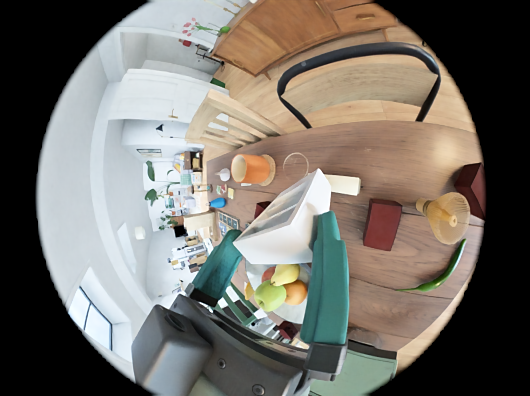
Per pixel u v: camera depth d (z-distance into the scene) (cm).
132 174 246.4
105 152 77.5
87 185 55.6
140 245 253.6
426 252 7.4
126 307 65.3
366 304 15.0
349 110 63.1
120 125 122.9
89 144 48.7
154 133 198.6
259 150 36.8
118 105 60.9
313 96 21.5
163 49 97.7
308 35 39.0
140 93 78.5
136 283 113.4
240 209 48.6
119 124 117.3
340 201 21.2
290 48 57.6
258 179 31.0
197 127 43.8
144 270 224.1
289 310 26.0
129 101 71.7
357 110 58.7
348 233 20.2
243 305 123.4
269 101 117.7
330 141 21.0
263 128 42.3
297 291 23.3
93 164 62.6
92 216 63.5
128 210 199.5
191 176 313.5
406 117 33.0
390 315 9.4
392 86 8.6
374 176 15.8
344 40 36.3
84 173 47.7
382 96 12.9
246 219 46.1
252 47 59.7
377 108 47.2
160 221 532.3
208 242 305.9
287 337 28.1
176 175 516.4
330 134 20.7
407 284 9.0
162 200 510.5
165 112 115.0
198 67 202.4
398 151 11.7
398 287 10.4
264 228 12.4
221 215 62.8
